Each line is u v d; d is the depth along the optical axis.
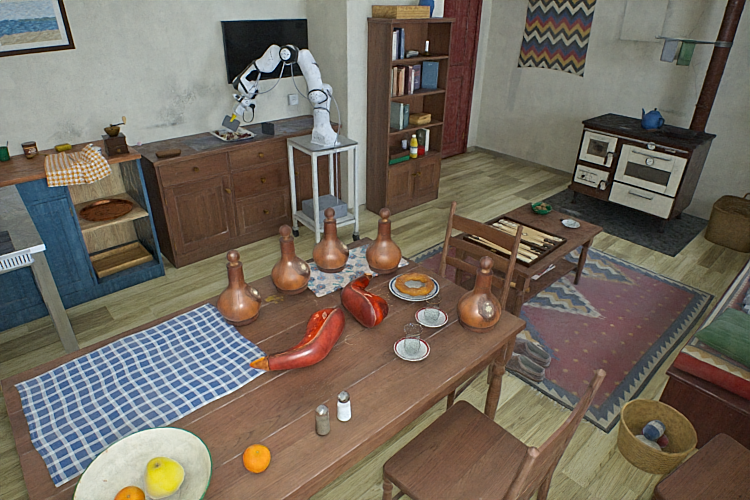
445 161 5.541
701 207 4.230
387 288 1.786
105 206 3.052
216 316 1.609
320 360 1.401
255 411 1.248
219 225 3.401
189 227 3.246
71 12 2.688
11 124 2.696
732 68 3.721
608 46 4.398
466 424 1.593
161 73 3.165
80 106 2.911
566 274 3.322
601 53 4.467
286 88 3.861
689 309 2.961
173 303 2.937
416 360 1.437
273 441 1.165
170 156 3.002
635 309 2.958
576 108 4.829
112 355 1.423
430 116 4.094
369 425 1.216
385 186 3.967
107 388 1.303
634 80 4.323
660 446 1.996
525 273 2.487
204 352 1.448
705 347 1.989
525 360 2.461
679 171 3.629
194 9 3.149
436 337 1.536
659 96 4.206
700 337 1.964
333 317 1.454
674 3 3.879
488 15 5.204
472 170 5.276
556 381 2.391
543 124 5.167
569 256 3.554
